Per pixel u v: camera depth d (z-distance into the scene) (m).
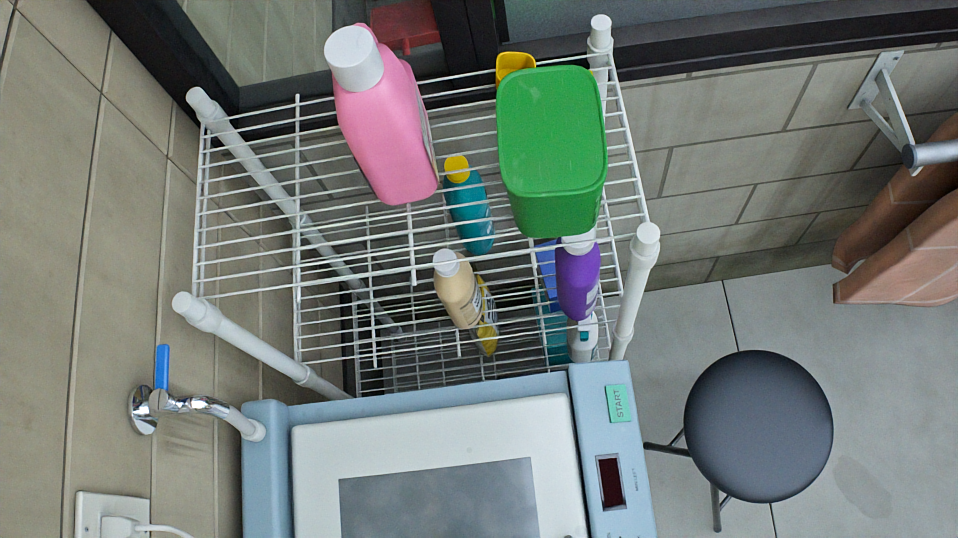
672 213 1.461
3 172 0.581
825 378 1.791
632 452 0.915
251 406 0.954
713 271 1.842
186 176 0.943
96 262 0.709
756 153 1.248
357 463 0.938
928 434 1.702
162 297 0.837
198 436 0.873
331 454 0.946
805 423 1.309
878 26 0.922
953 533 1.609
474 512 0.896
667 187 1.343
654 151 1.206
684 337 1.880
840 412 1.756
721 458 1.310
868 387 1.767
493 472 0.911
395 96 0.648
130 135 0.808
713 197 1.407
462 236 1.096
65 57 0.697
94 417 0.667
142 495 0.726
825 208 1.521
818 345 1.823
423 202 1.296
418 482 0.918
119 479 0.690
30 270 0.603
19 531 0.535
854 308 1.844
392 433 0.946
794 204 1.482
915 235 1.096
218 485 0.903
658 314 1.911
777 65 0.996
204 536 0.843
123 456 0.704
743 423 1.324
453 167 0.952
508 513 0.890
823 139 1.220
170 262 0.869
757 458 1.299
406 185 0.772
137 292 0.782
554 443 0.914
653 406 1.828
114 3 0.746
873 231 1.292
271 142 1.054
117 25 0.779
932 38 0.948
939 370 1.753
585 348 1.317
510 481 0.904
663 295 1.928
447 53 0.907
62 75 0.683
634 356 1.881
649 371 1.861
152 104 0.869
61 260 0.651
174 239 0.887
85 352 0.669
